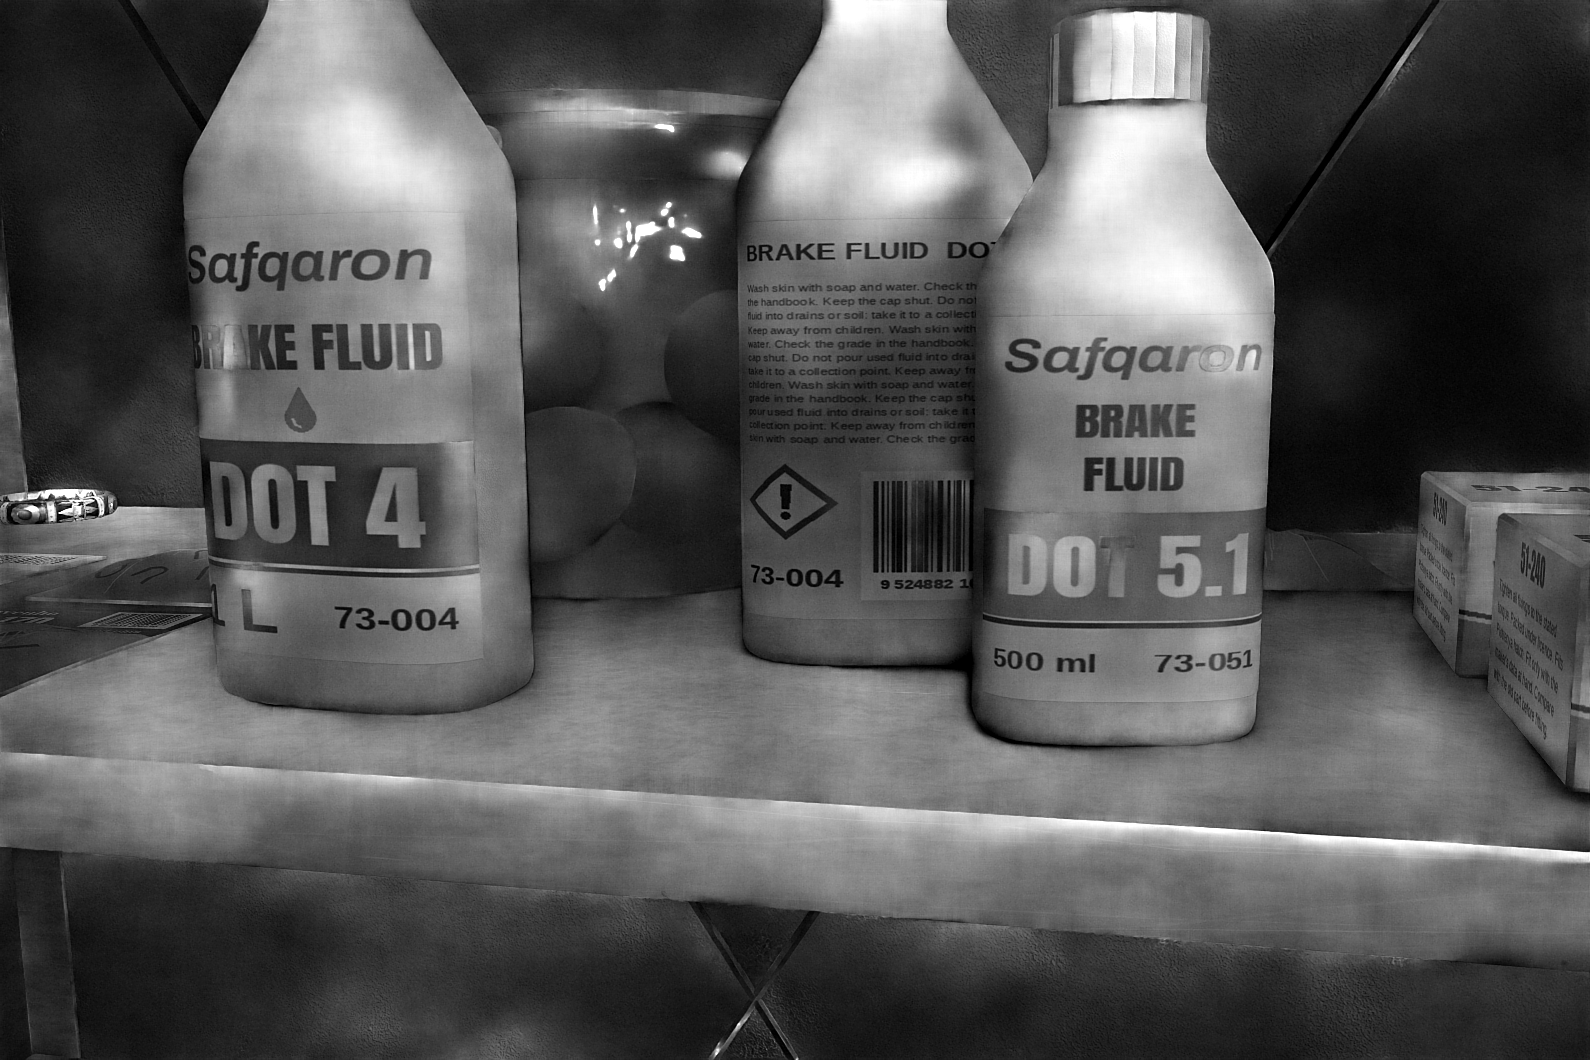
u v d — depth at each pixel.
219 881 0.934
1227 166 0.737
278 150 0.385
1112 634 0.362
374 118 0.380
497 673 0.411
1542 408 0.724
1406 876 0.306
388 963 0.917
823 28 0.444
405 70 0.386
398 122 0.380
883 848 0.329
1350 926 0.310
